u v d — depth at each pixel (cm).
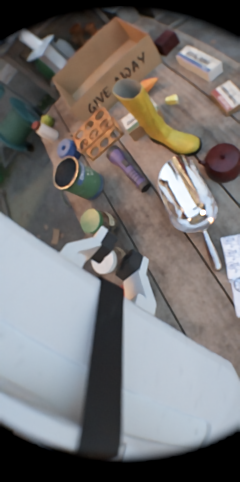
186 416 7.9
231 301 47.4
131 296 12.9
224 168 45.7
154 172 60.8
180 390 8.3
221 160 46.1
